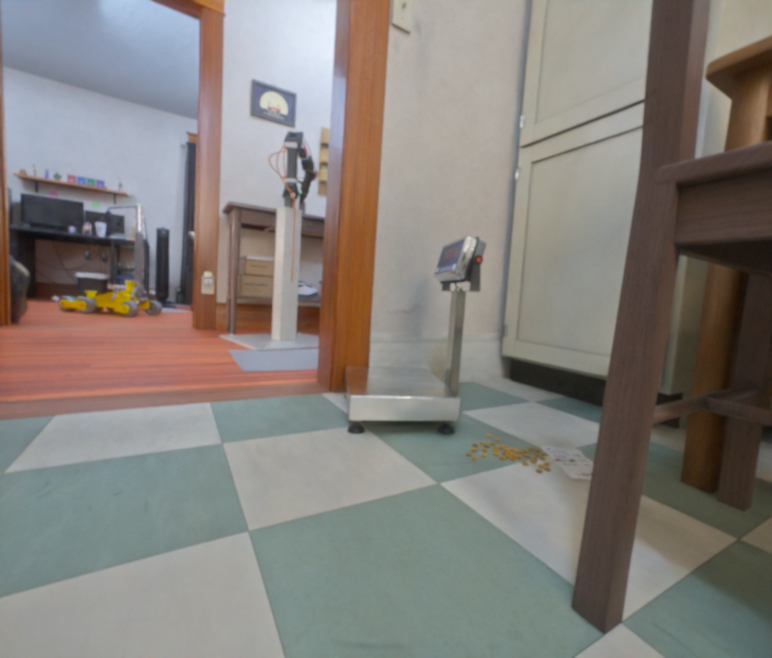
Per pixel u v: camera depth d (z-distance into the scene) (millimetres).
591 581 376
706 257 431
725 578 454
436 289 1347
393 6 1144
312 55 2694
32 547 430
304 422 887
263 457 690
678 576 451
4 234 2016
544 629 364
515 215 1417
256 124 2549
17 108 4285
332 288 1162
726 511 608
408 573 424
